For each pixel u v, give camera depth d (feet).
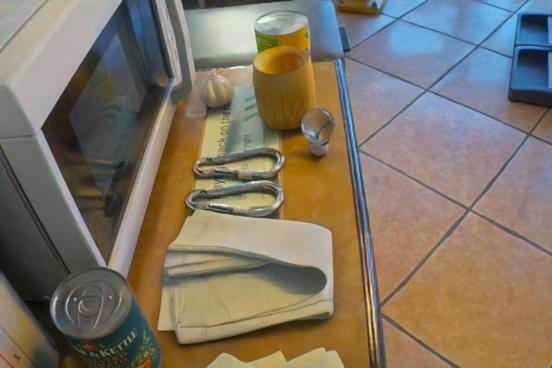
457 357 3.271
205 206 1.816
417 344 3.449
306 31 2.242
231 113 2.323
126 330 1.144
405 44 7.179
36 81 1.104
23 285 1.448
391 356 3.414
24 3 1.402
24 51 1.119
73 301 1.185
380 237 4.416
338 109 2.226
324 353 1.229
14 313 1.154
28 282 1.432
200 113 2.365
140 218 1.713
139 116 1.913
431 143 5.339
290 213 1.764
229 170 1.953
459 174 4.871
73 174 1.279
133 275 1.627
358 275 1.493
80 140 1.424
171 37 2.272
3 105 1.027
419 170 5.033
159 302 1.522
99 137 1.559
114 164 1.662
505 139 5.155
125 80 1.830
